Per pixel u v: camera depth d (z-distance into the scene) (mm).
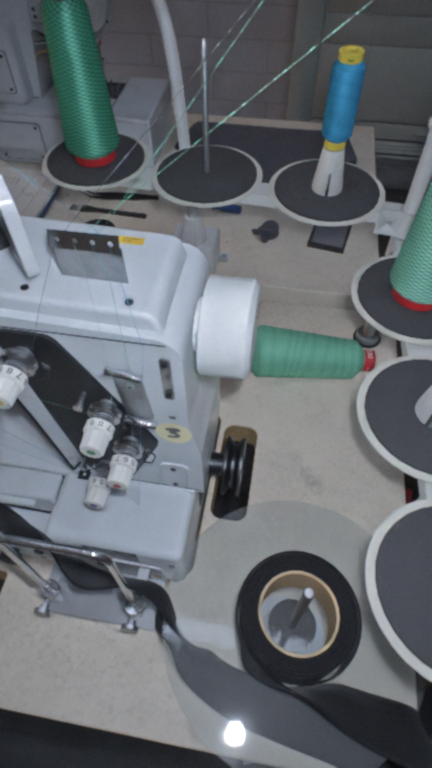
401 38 1612
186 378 346
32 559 524
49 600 458
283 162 954
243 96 2024
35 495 480
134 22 1878
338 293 756
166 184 547
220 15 1814
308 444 602
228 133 1021
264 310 736
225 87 2007
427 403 389
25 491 482
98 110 521
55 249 307
